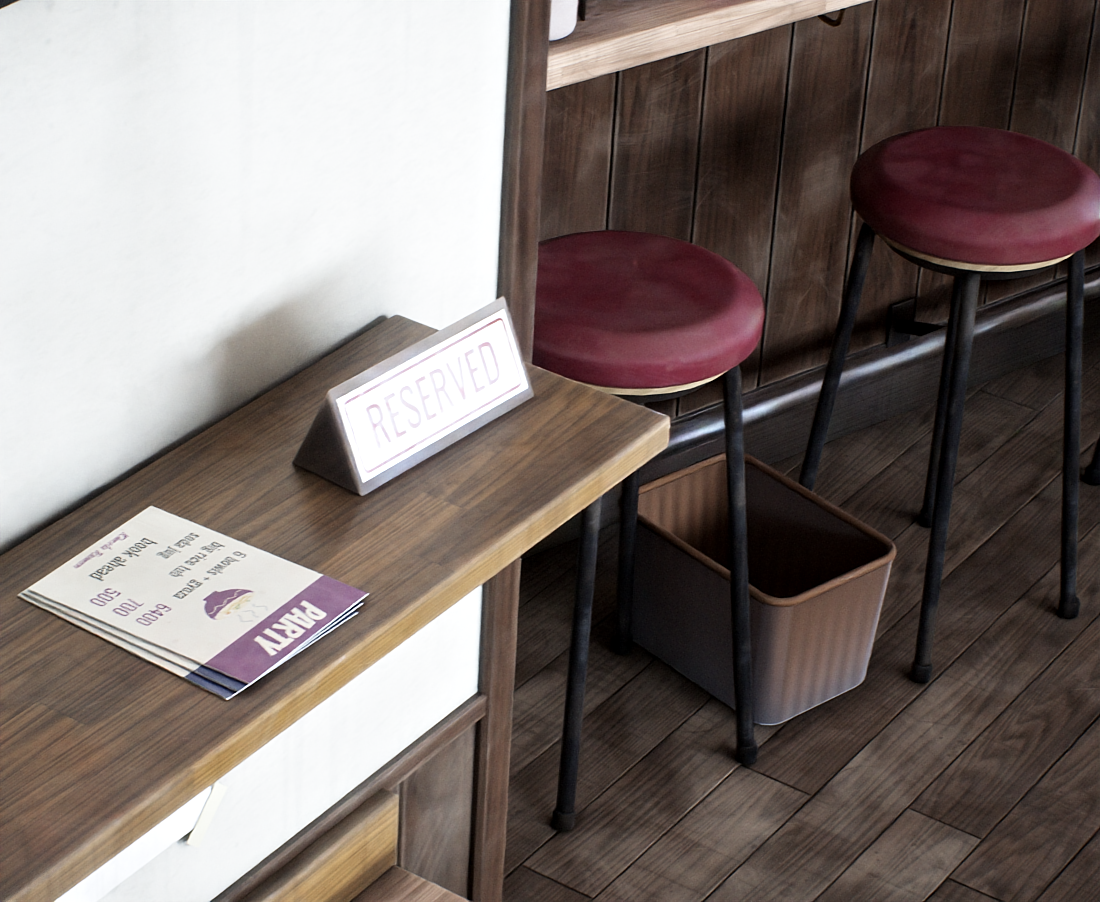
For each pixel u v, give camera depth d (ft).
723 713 12.566
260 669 5.292
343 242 6.228
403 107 6.252
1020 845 11.921
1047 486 14.238
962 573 13.564
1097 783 12.291
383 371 5.873
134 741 5.121
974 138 12.611
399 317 6.428
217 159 5.779
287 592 5.499
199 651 5.328
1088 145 14.775
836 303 14.090
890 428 14.619
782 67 13.183
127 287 5.674
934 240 12.001
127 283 5.670
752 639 12.299
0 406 5.476
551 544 13.552
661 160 12.958
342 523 5.732
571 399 6.172
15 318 5.431
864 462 14.337
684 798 12.065
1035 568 13.630
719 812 12.000
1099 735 12.572
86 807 4.964
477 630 7.241
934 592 12.656
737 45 12.950
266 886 6.728
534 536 5.815
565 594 13.256
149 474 5.844
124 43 5.437
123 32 5.424
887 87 13.670
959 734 12.527
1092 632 13.217
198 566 5.556
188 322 5.870
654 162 12.937
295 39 5.863
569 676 11.590
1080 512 14.056
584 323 11.072
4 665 5.288
